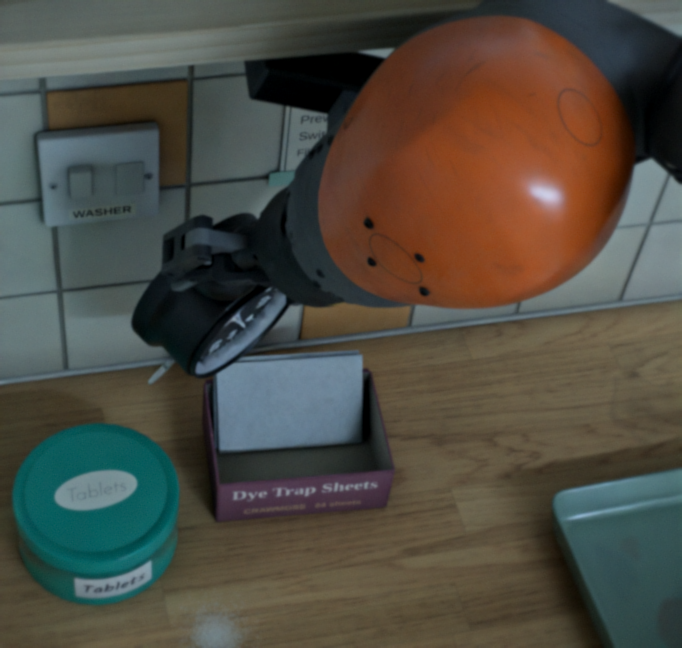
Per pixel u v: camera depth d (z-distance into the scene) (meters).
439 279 0.590
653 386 1.180
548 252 0.553
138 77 0.922
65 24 0.659
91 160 0.954
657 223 1.167
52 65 0.659
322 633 1.001
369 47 0.694
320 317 1.163
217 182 1.016
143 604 1.007
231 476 1.083
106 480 1.004
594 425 1.147
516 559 1.054
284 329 1.164
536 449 1.126
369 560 1.045
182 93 0.941
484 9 0.613
